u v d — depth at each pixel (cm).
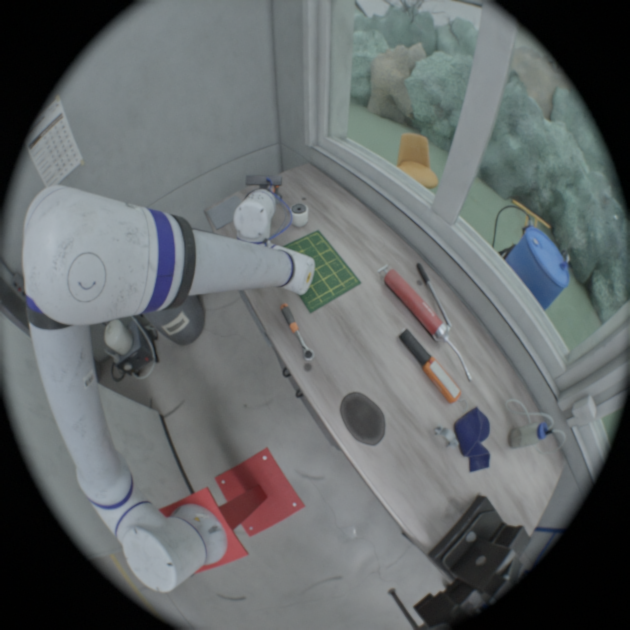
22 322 59.2
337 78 94.0
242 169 145.1
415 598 67.2
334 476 123.8
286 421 142.1
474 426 54.2
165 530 28.7
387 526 103.7
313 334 74.6
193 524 38.6
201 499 50.0
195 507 46.5
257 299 81.0
